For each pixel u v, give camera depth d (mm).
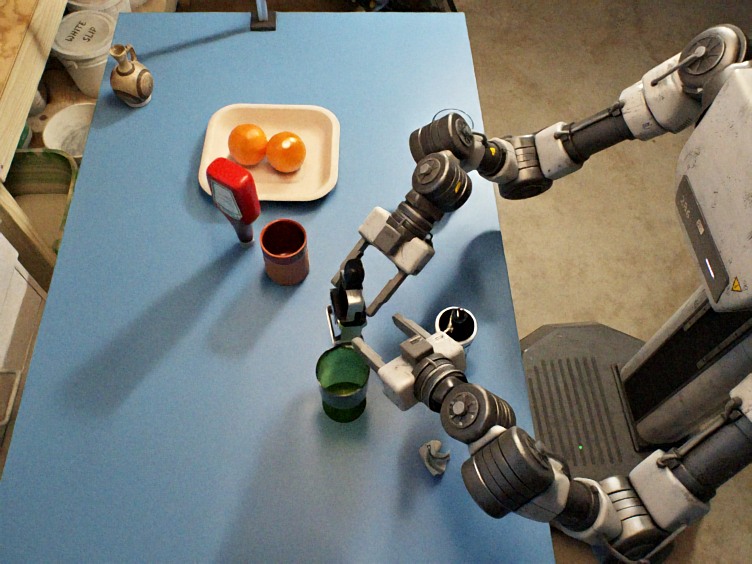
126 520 948
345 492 979
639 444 1506
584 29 2670
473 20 2675
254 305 1137
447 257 1202
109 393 1046
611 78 2525
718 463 742
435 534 953
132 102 1342
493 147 1062
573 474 1482
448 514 968
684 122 949
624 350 1648
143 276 1160
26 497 960
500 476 681
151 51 1459
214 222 1225
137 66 1315
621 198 2220
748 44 847
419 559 934
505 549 945
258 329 1114
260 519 955
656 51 2615
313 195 1221
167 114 1363
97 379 1058
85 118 1997
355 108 1389
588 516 747
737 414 731
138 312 1123
